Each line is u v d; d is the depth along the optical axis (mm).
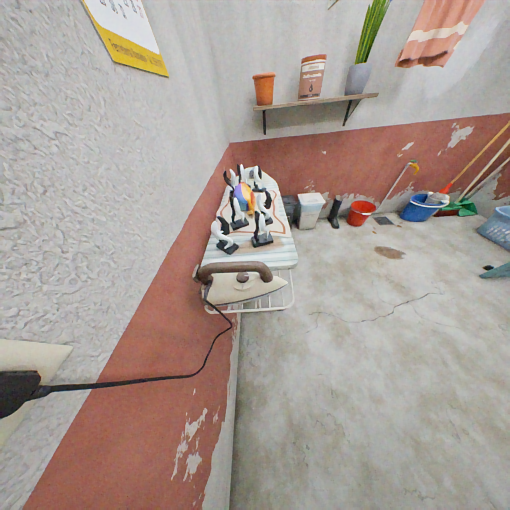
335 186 1665
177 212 417
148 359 281
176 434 341
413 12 847
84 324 190
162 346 320
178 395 359
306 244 1679
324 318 1114
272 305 1217
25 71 157
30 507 138
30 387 126
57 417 160
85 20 219
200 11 769
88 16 224
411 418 749
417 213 1707
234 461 703
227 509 605
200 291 361
